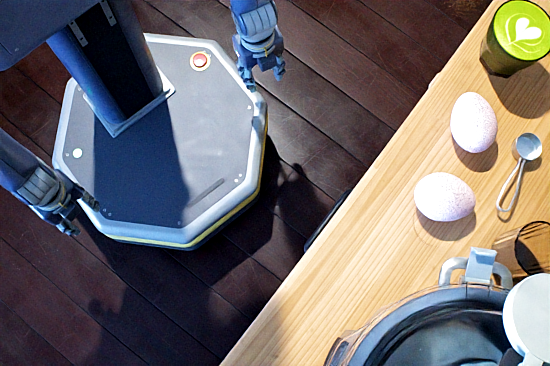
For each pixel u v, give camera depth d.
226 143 1.493
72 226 1.251
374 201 0.825
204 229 1.473
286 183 1.744
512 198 0.831
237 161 1.486
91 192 1.463
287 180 1.746
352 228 0.818
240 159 1.487
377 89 1.801
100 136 1.488
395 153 0.837
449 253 0.815
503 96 0.857
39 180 1.026
